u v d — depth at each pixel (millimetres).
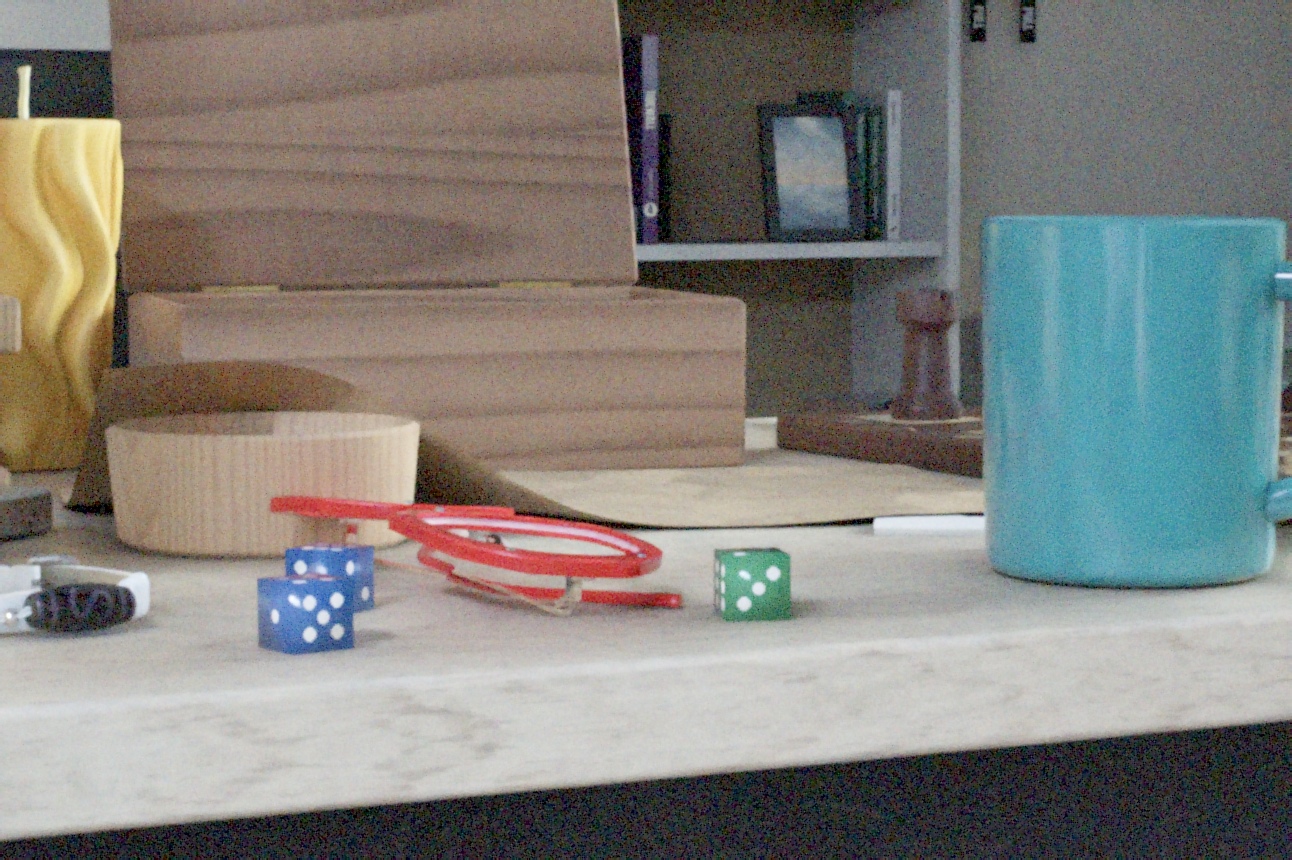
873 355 4210
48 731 639
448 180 1262
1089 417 805
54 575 782
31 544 914
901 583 824
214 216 1232
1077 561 810
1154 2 4469
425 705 674
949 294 1198
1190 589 811
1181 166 4509
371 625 750
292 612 703
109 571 778
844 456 1182
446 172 1263
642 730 697
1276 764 819
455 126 1267
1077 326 804
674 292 1215
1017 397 819
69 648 714
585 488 1051
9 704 639
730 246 3900
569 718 689
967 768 778
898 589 812
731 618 754
